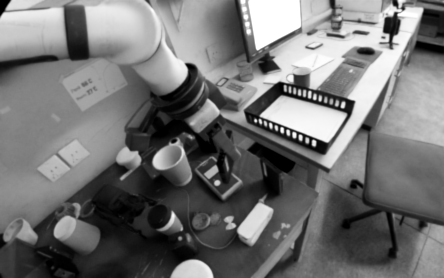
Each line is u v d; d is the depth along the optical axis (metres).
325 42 1.230
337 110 0.711
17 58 0.103
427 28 2.158
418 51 2.299
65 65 0.542
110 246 0.523
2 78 0.424
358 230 1.033
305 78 0.827
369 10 1.308
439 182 0.655
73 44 0.120
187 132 0.828
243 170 0.616
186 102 0.208
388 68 0.853
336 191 1.247
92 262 0.494
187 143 0.740
